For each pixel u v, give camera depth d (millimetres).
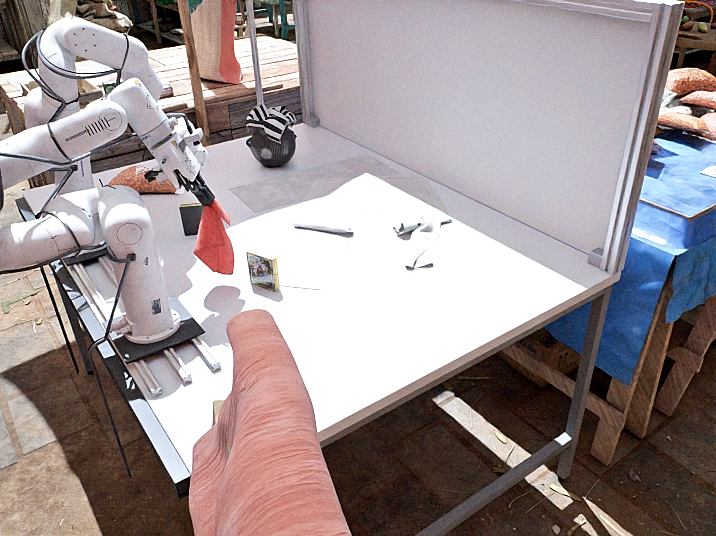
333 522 383
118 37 1502
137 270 1290
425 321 1460
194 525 543
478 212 1934
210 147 2471
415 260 1688
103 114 1231
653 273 1670
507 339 1436
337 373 1311
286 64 3834
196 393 1269
